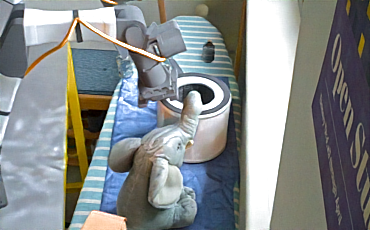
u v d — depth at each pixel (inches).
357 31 14.24
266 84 48.86
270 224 35.33
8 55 41.80
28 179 51.89
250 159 41.11
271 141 42.72
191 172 51.15
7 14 59.12
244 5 82.63
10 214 48.44
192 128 43.55
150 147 41.90
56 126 58.17
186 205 44.72
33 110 60.36
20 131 57.50
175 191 42.93
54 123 58.57
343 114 15.14
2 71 42.57
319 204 18.70
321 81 18.61
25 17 41.55
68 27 42.23
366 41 13.26
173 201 42.53
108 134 55.60
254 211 37.00
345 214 13.92
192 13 94.90
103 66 94.13
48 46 71.14
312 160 20.64
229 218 46.65
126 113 58.17
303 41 24.96
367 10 13.34
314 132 20.56
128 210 43.34
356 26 14.39
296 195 24.33
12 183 51.47
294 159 25.68
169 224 44.26
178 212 44.66
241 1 92.61
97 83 89.95
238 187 50.13
